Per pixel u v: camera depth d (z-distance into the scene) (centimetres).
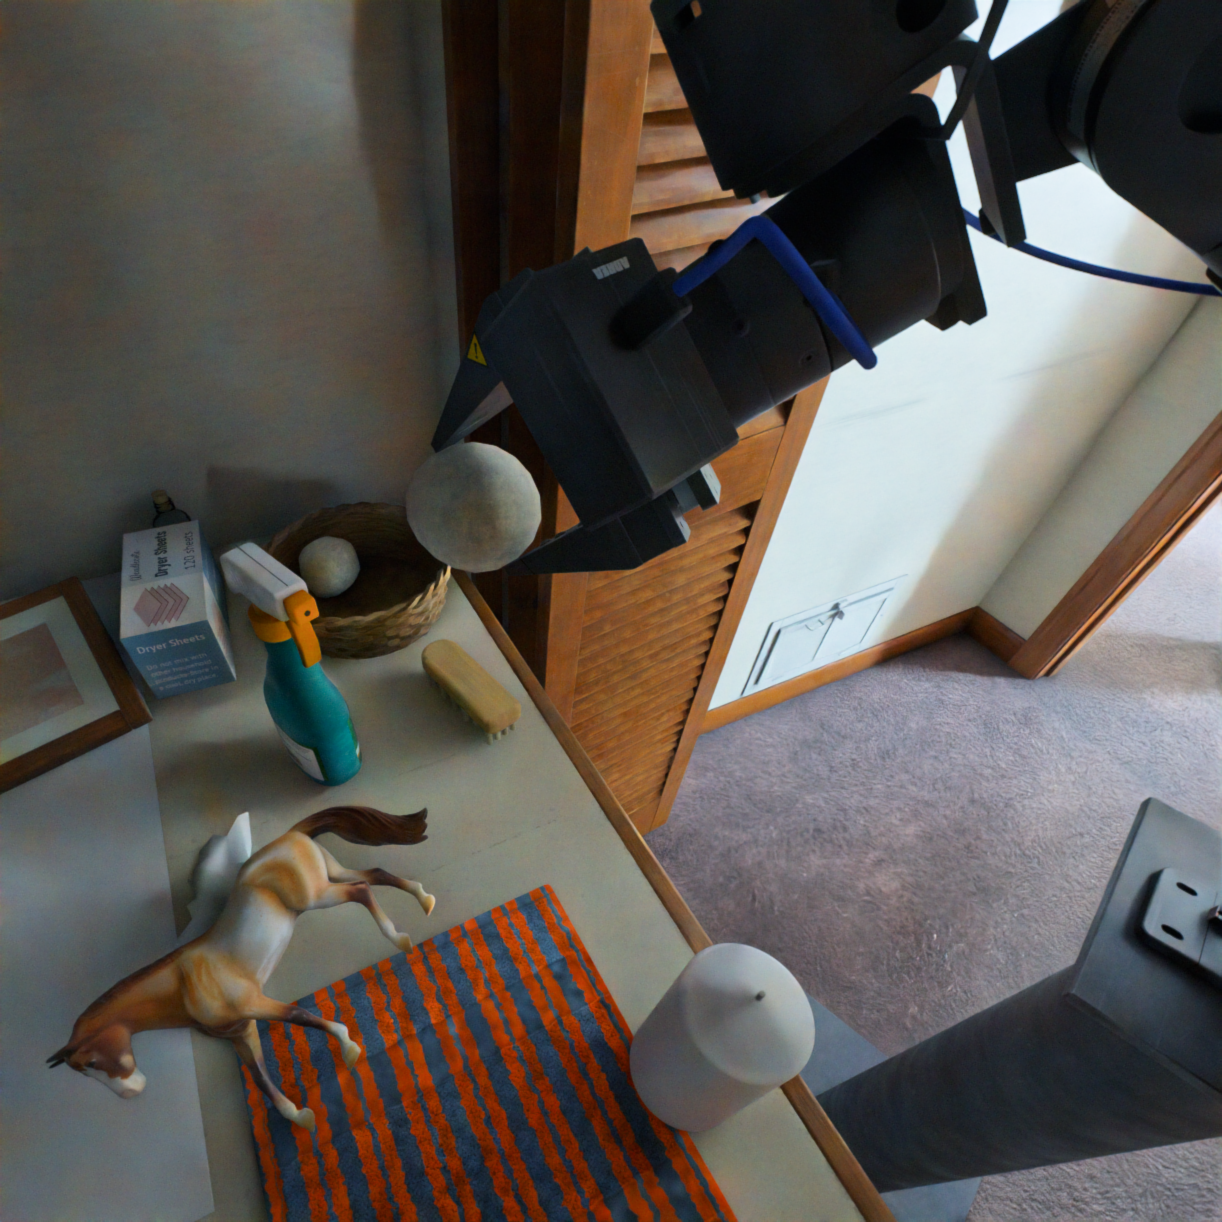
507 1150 40.4
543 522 71.1
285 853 43.3
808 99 18.8
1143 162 18.1
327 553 70.1
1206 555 221.9
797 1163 40.3
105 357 62.8
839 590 153.3
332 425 76.5
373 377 74.6
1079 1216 108.6
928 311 22.7
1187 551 223.4
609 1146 40.5
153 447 70.1
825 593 151.6
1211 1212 108.8
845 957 136.0
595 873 52.7
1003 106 21.9
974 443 134.2
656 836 154.3
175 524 69.5
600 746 111.2
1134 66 17.0
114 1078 36.7
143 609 60.8
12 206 53.2
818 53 18.2
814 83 18.6
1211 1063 44.0
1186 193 18.3
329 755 54.2
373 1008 45.8
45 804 57.0
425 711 63.7
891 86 18.7
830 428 112.8
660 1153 40.3
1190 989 47.1
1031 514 167.2
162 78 51.7
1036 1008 62.4
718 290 22.9
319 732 51.9
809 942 138.0
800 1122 41.6
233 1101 42.5
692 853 151.4
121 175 54.6
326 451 78.4
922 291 21.7
